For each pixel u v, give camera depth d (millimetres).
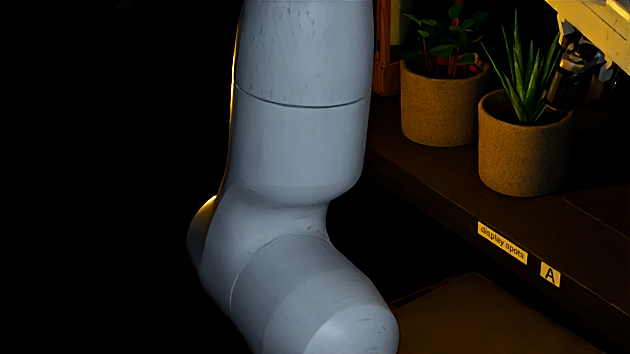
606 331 1639
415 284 3312
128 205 3337
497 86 2069
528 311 2452
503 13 4604
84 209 3295
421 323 2392
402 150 1872
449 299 2462
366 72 961
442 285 2603
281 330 1001
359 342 995
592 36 1485
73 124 3144
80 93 2681
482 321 2408
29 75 3475
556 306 3270
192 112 2600
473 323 2401
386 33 1948
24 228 3278
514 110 1801
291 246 1043
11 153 3370
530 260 1674
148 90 2675
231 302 1054
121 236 3196
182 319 2957
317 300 996
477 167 1843
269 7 909
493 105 1801
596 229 1722
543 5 4426
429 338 2355
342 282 1011
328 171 977
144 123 2551
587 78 1538
